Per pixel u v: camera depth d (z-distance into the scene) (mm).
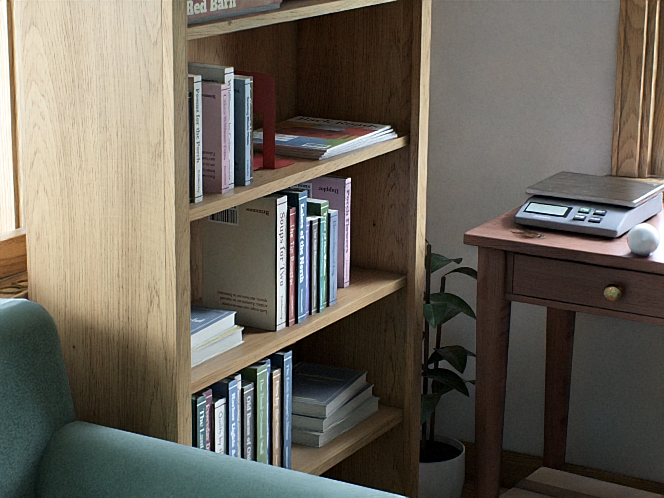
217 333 2773
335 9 2855
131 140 2489
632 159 3552
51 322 2480
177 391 2549
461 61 3717
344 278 3149
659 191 3317
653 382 3652
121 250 2544
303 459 3060
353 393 3250
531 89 3648
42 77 2548
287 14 2720
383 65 3182
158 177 2479
